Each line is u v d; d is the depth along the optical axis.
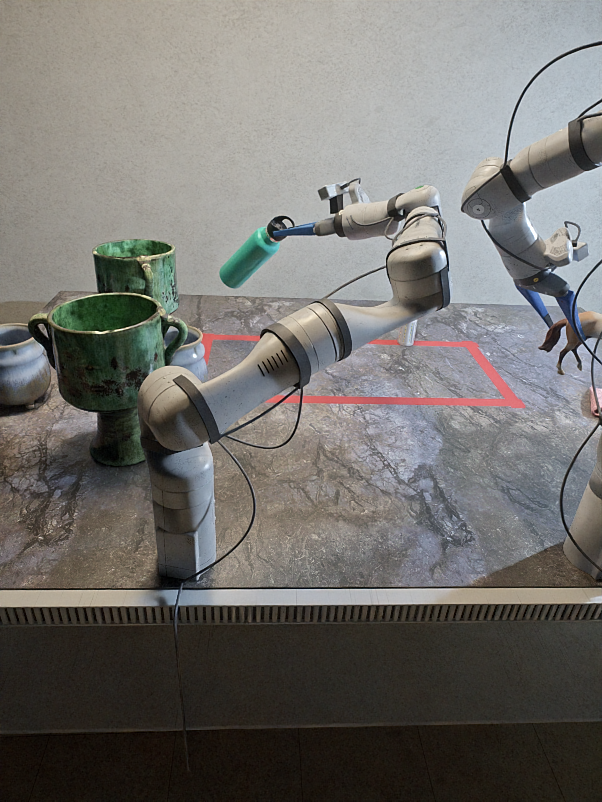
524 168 0.816
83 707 1.142
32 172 1.785
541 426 1.291
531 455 1.185
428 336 1.727
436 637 1.331
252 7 1.601
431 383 1.451
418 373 1.499
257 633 1.315
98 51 1.632
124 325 1.105
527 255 0.941
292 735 1.340
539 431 1.271
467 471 1.123
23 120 1.710
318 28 1.636
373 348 1.627
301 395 0.800
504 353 1.643
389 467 1.121
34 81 1.660
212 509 0.824
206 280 2.001
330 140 1.792
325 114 1.753
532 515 1.015
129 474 1.060
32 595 0.810
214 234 1.920
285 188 1.858
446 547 0.933
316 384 1.414
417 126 1.787
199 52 1.648
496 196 0.858
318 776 1.264
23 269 1.941
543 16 1.656
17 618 0.810
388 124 1.779
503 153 1.844
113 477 1.050
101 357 0.930
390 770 1.283
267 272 2.000
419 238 0.822
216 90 1.701
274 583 0.848
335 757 1.302
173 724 1.121
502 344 1.701
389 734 1.354
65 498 0.992
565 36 1.686
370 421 1.272
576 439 1.249
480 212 0.885
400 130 1.790
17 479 1.030
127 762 1.269
